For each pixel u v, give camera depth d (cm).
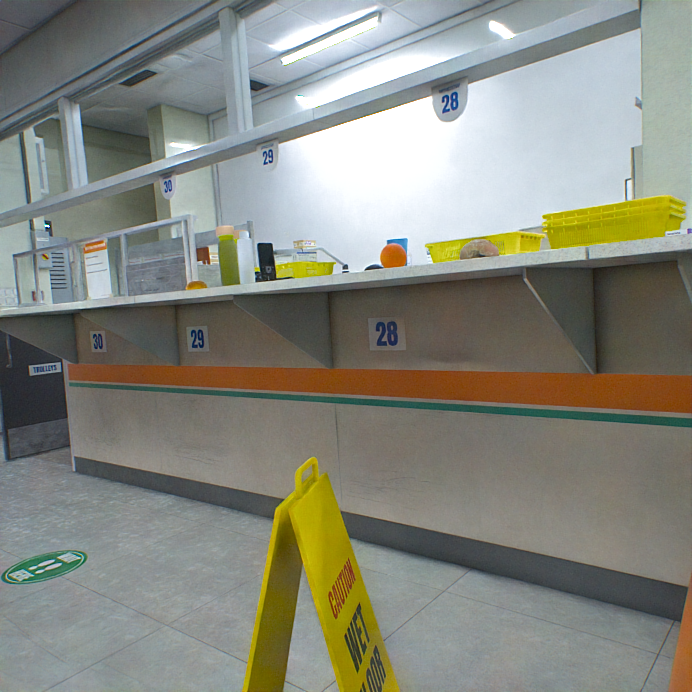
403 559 215.7
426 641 163.9
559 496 184.2
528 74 521.3
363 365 226.6
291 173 702.9
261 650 106.7
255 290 184.0
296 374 249.0
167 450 312.3
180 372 298.9
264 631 106.1
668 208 152.3
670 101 200.3
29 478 368.5
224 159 356.6
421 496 215.8
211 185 782.5
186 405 298.5
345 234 661.6
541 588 188.9
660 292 161.7
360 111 284.9
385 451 224.0
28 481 361.6
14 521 289.8
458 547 207.8
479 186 558.4
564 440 181.5
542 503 187.8
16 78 476.9
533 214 529.4
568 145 505.9
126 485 336.9
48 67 445.5
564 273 154.2
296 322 220.4
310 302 226.4
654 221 151.4
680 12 196.6
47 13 428.5
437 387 207.2
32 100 460.7
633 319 166.4
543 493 187.2
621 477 172.4
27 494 334.1
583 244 172.7
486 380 195.5
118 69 398.3
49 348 348.0
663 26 199.8
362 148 636.6
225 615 185.3
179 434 304.4
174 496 309.8
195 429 295.7
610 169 487.5
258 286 183.0
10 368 419.3
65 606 199.5
